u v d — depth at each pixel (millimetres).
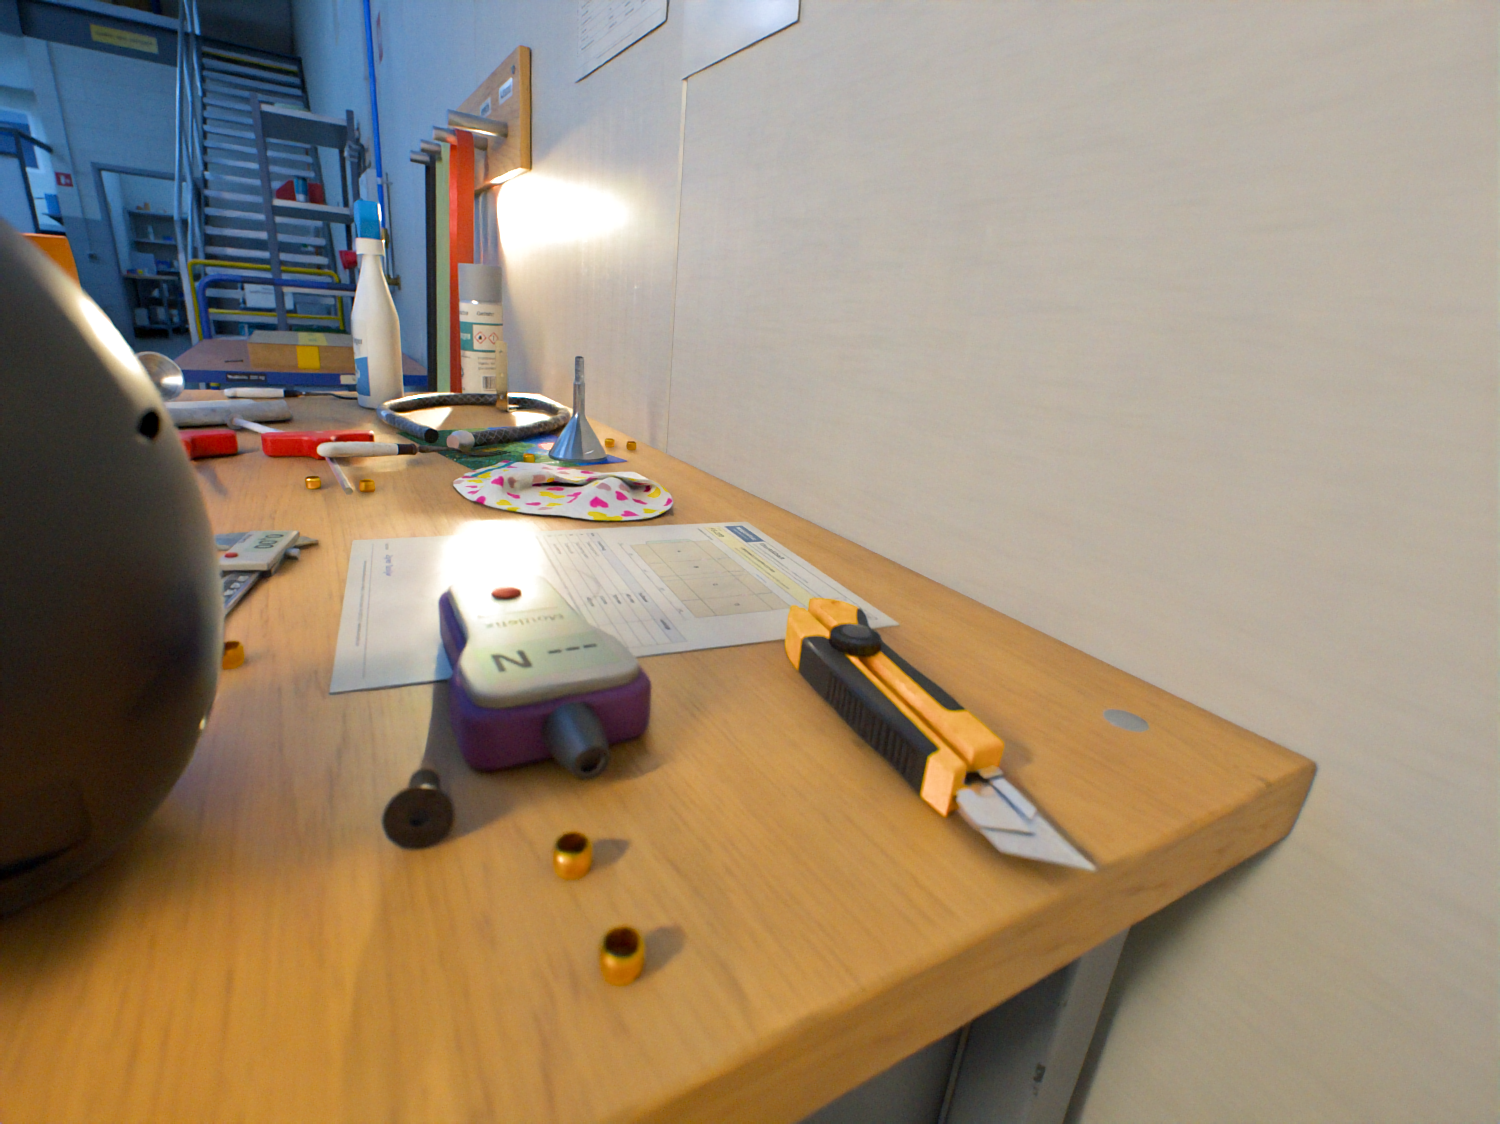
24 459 147
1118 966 408
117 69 8383
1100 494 390
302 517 522
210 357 1967
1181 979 377
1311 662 313
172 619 183
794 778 272
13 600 148
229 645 321
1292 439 311
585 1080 160
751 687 336
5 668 149
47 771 163
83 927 188
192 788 240
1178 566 357
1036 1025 367
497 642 293
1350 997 313
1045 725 323
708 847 233
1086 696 352
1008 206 422
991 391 446
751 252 662
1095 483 392
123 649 170
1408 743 287
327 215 3986
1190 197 337
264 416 836
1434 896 286
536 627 309
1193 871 277
